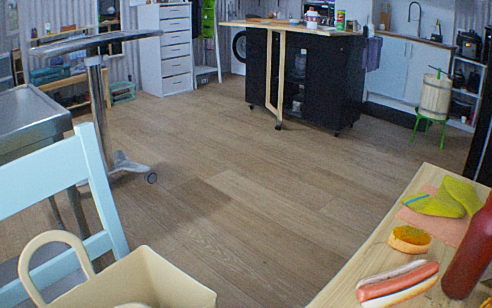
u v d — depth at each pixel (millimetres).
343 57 2341
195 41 4380
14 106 772
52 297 951
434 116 2375
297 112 2953
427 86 2350
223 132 2740
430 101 2357
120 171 1944
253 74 3069
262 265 1374
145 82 3876
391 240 421
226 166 2203
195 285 423
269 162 2258
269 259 1408
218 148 2457
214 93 3833
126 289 468
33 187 462
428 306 315
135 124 2919
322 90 2587
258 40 2880
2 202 413
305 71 2634
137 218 1660
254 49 2953
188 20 3566
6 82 4185
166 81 3657
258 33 2851
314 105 2695
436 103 2324
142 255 483
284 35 2418
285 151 2418
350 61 2389
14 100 836
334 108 2560
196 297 438
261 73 2992
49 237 334
